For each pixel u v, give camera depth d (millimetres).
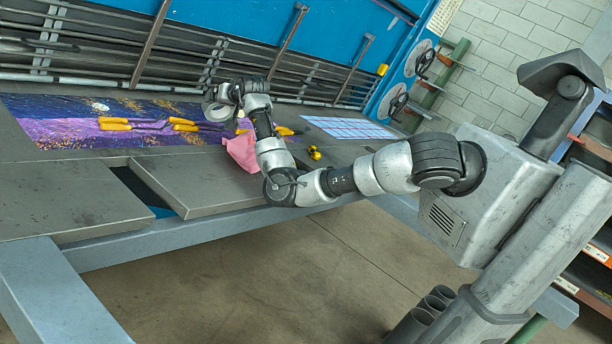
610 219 3862
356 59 2263
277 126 1560
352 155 1700
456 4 2573
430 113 4557
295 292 2077
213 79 1707
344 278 2375
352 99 2663
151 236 826
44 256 570
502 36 4310
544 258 734
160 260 1874
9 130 820
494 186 766
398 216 1462
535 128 849
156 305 1616
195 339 1542
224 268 2021
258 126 1039
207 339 1567
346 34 2046
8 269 517
